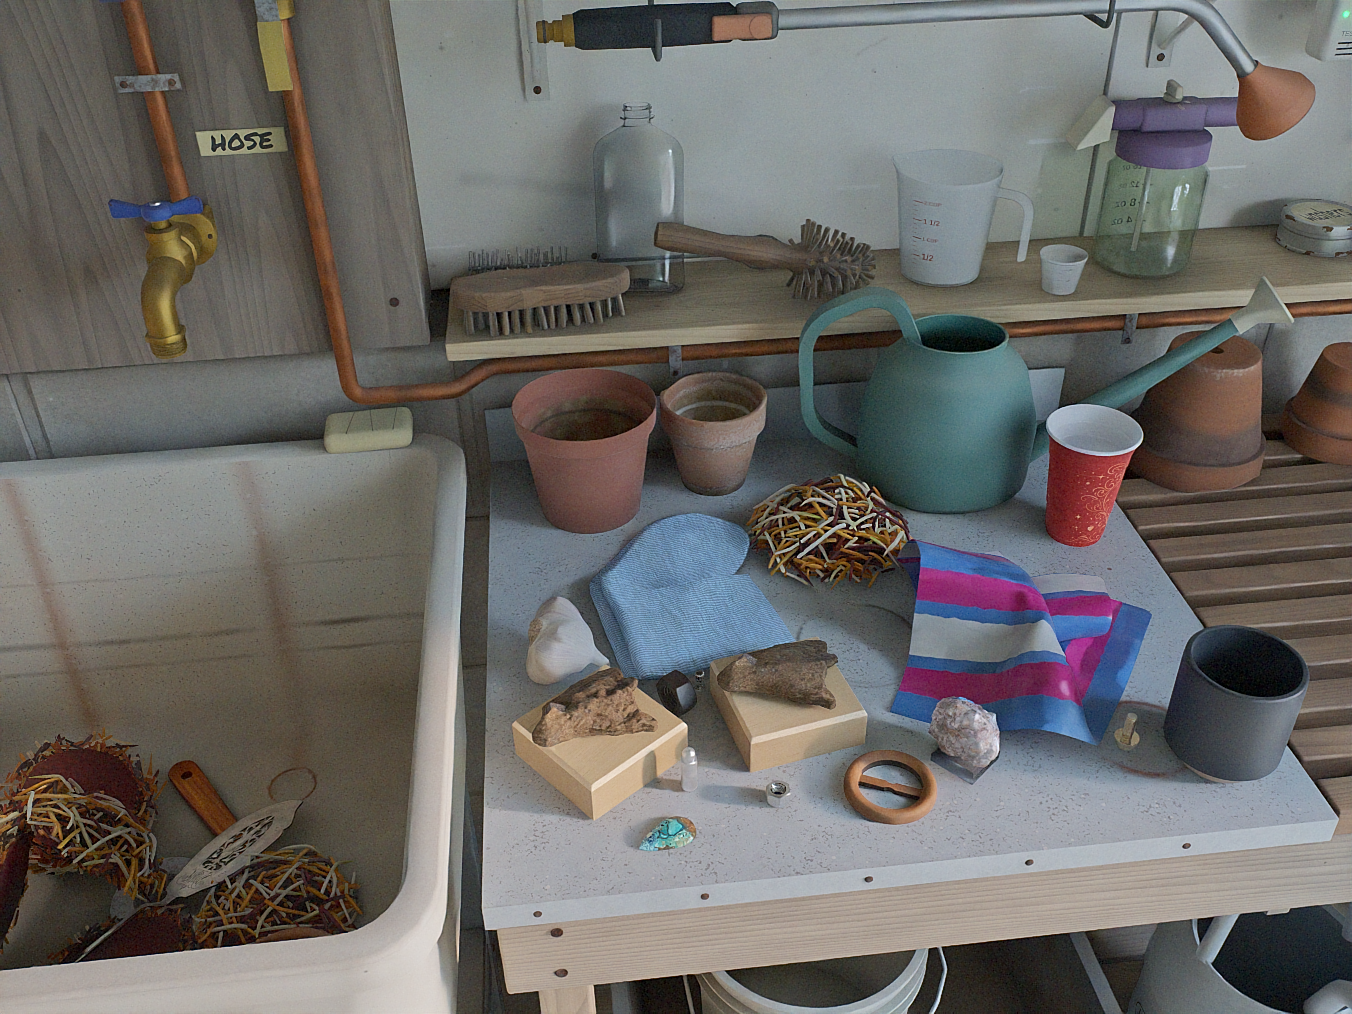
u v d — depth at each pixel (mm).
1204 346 1101
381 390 1141
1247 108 1039
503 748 924
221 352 1121
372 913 1113
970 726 865
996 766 900
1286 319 1069
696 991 1445
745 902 836
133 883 1050
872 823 859
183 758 1273
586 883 822
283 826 1166
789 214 1254
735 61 1162
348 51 988
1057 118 1228
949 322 1150
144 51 951
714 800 879
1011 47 1183
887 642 1012
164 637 1243
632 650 986
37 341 1096
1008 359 1106
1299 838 861
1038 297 1183
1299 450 1228
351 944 717
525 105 1164
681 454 1166
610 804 870
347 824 1198
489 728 941
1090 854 846
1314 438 1211
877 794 880
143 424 1197
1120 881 889
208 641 1251
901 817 854
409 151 1158
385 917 732
